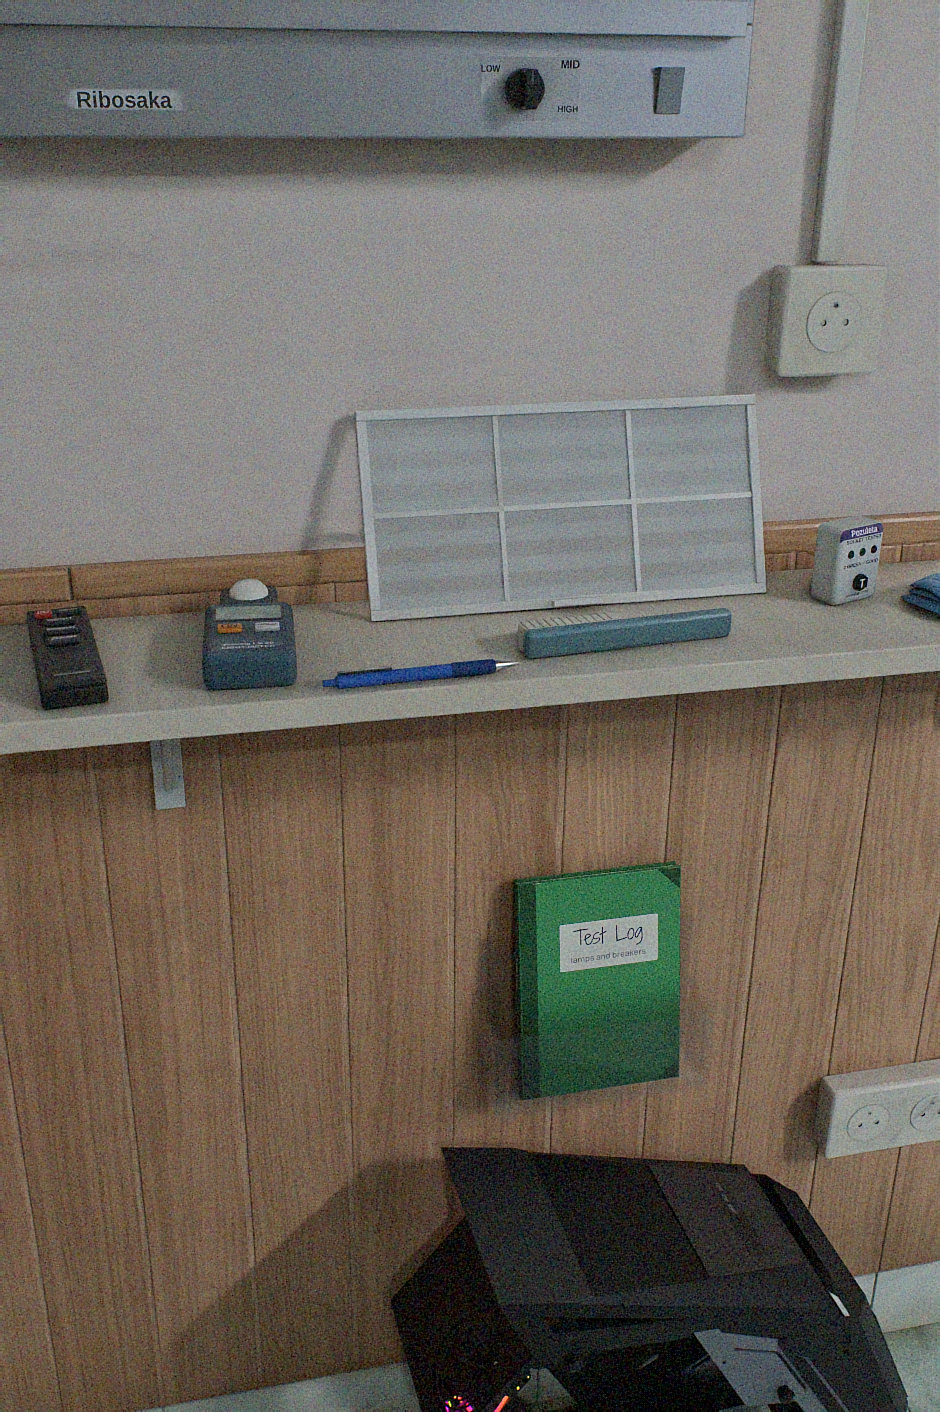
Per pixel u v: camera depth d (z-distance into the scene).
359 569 1.112
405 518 1.074
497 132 0.958
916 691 1.286
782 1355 1.264
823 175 1.074
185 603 1.093
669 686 1.002
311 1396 1.468
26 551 1.058
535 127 0.962
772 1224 1.312
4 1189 1.275
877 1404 1.326
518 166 1.028
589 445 1.103
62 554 1.065
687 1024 1.384
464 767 1.209
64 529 1.058
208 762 1.152
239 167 0.985
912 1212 1.570
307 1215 1.370
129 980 1.218
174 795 1.149
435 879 1.248
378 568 1.071
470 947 1.287
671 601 1.123
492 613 1.094
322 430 1.073
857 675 1.035
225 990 1.244
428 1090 1.342
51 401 1.019
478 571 1.088
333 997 1.274
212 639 0.962
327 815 1.197
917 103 1.077
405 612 1.075
